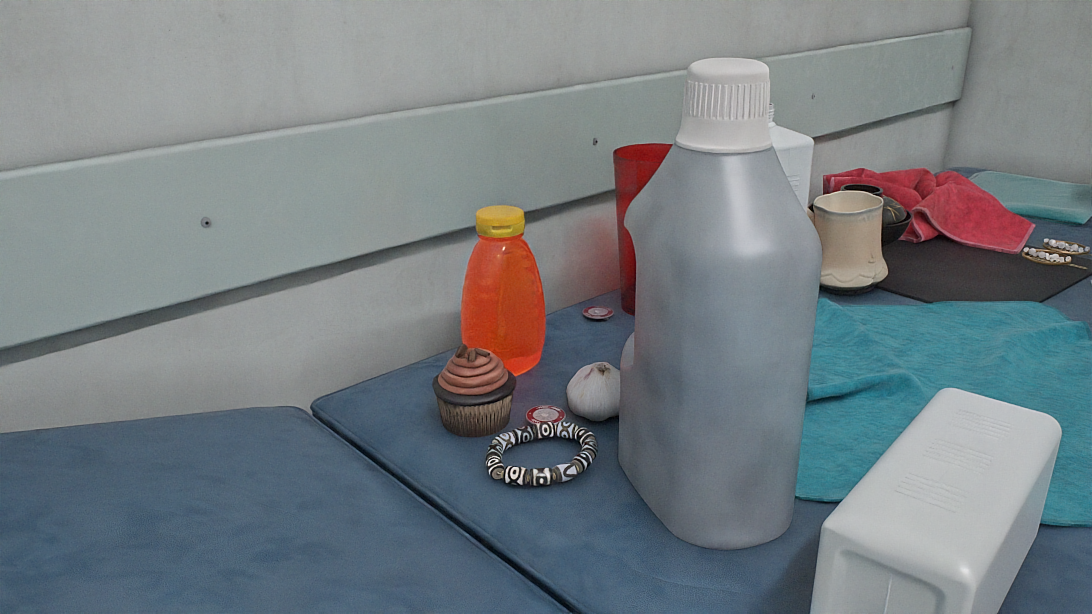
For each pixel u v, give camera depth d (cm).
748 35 105.8
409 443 66.1
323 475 59.1
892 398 70.6
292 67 68.1
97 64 58.8
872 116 129.1
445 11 76.0
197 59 63.1
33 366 61.4
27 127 57.0
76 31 57.4
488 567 51.4
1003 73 142.4
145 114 61.7
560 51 86.2
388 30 72.8
